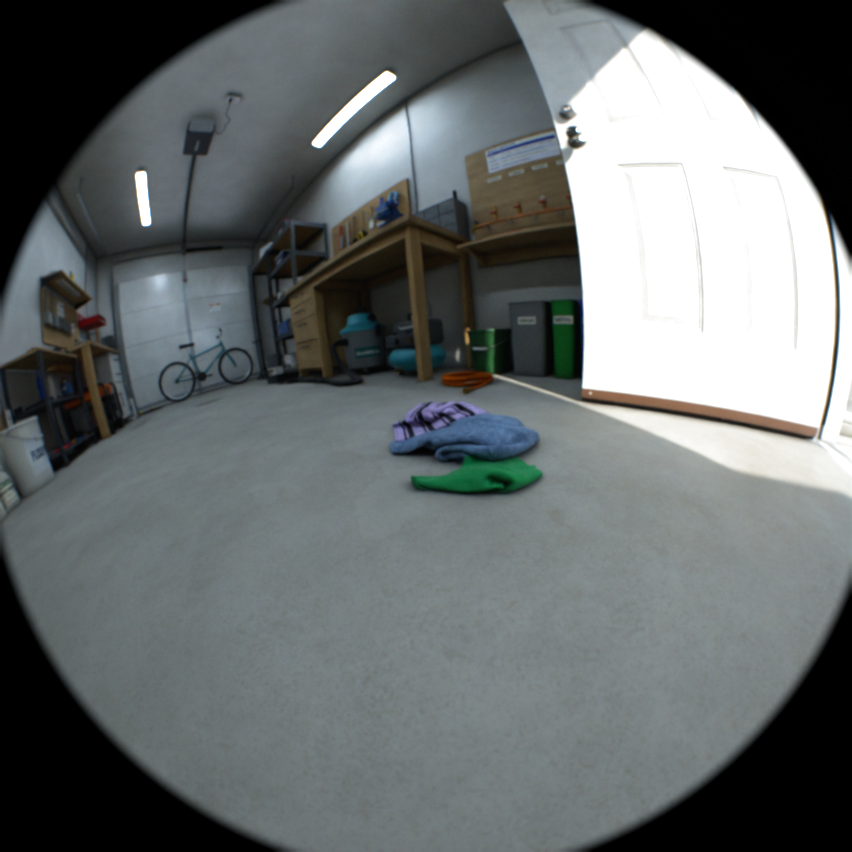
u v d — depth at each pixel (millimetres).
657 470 362
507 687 129
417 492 408
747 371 390
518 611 195
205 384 3298
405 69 823
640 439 486
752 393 391
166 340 2623
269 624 182
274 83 650
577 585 207
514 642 166
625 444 475
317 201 2339
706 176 253
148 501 371
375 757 82
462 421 581
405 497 397
